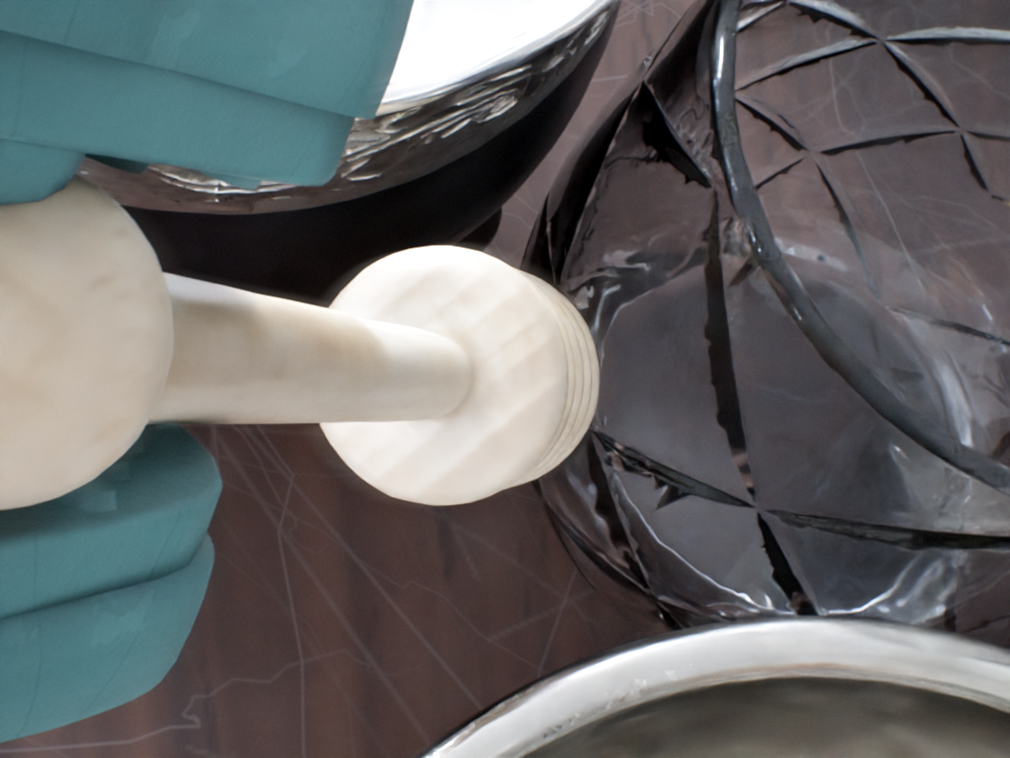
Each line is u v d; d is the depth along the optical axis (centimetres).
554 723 15.4
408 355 11.5
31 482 5.9
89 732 22.6
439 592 23.9
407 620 23.7
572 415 15.0
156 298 6.0
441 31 14.8
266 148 6.8
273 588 23.6
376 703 23.3
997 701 16.2
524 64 14.9
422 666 23.6
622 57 27.0
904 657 16.1
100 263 5.8
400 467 13.9
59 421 5.7
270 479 24.0
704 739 18.2
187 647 23.1
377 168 16.2
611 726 16.9
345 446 14.1
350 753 23.1
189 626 7.9
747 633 15.9
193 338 7.3
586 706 15.5
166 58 5.9
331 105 7.0
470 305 13.8
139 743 22.6
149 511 7.2
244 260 17.5
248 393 8.2
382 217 17.5
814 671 16.0
